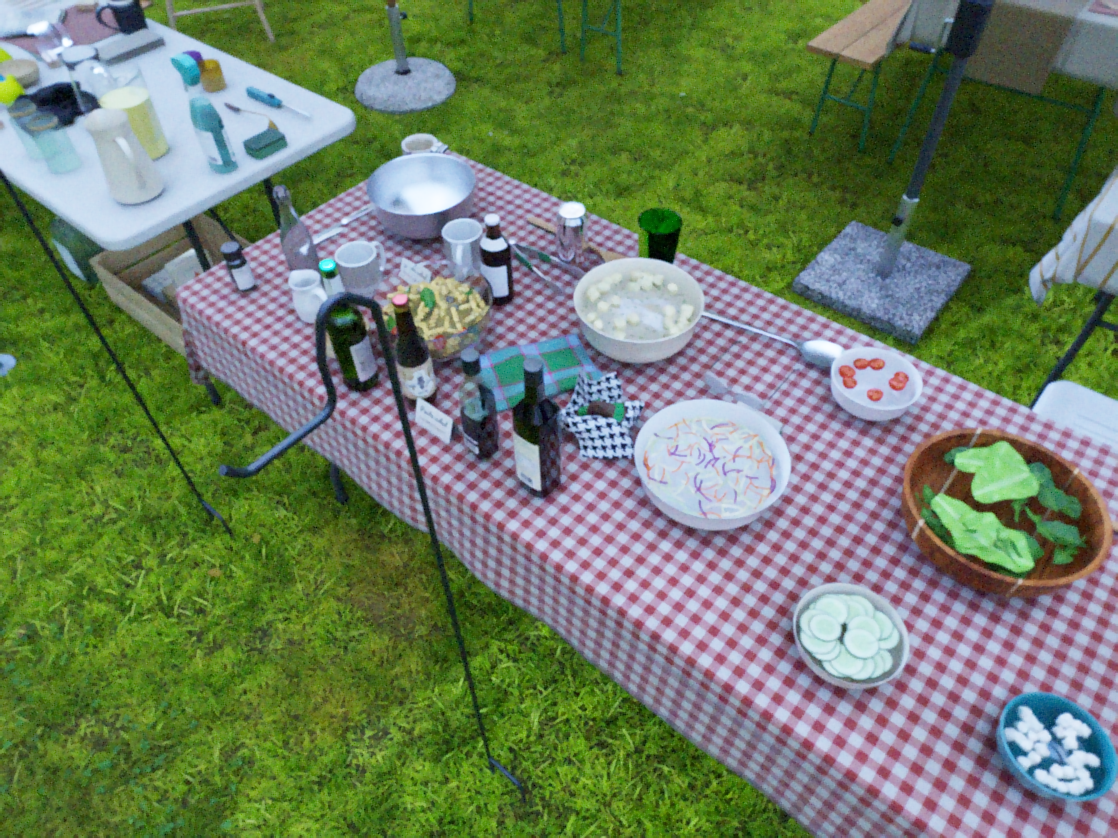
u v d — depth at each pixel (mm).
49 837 1660
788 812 1139
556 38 4176
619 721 1777
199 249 2155
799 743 1030
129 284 2813
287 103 2217
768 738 1074
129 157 1771
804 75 3780
